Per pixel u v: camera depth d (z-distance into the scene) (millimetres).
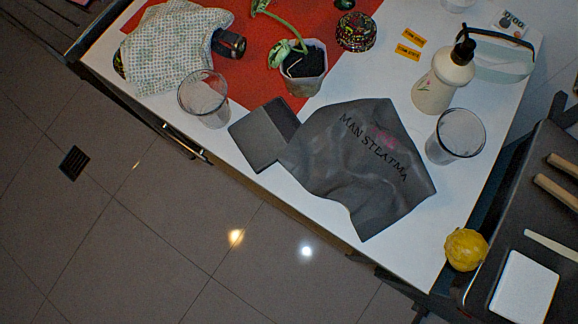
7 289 1338
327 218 519
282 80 582
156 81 585
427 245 501
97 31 647
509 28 586
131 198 1442
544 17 571
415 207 518
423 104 532
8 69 1689
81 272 1357
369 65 589
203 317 1297
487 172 528
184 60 580
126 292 1331
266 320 1288
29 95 1625
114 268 1360
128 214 1423
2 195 1470
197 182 1452
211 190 1440
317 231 1191
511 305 421
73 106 1587
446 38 601
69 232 1408
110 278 1348
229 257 1361
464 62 419
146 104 585
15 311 1309
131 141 1517
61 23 637
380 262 497
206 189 1442
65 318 1301
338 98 573
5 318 1299
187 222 1406
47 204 1449
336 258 1345
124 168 1482
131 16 645
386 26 612
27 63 1689
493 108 559
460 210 513
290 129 536
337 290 1310
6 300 1323
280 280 1329
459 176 528
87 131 1543
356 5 623
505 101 562
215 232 1390
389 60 590
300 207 525
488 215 542
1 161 1523
